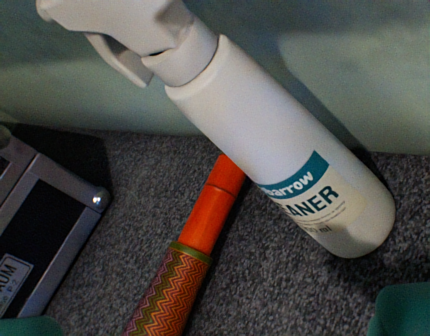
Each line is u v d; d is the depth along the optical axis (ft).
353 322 1.087
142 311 1.255
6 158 1.582
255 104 0.846
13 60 1.924
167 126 1.863
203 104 0.815
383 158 1.277
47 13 0.769
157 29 0.731
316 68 1.105
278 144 0.896
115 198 1.860
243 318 1.252
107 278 1.635
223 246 1.423
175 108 1.668
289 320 1.177
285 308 1.200
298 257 1.259
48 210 1.694
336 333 1.095
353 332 1.075
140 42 0.765
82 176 2.084
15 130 2.769
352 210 1.043
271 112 0.869
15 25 1.604
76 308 1.640
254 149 0.888
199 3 1.070
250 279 1.306
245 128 0.856
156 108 1.742
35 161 1.644
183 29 0.770
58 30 1.499
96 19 0.745
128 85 1.659
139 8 0.698
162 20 0.727
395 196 1.198
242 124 0.850
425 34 0.870
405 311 0.299
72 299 1.678
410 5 0.824
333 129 1.330
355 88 1.111
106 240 1.750
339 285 1.153
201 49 0.782
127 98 1.774
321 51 1.041
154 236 1.616
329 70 1.091
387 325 0.308
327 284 1.172
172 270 1.287
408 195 1.180
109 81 1.699
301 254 1.259
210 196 1.365
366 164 1.297
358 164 1.067
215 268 1.395
